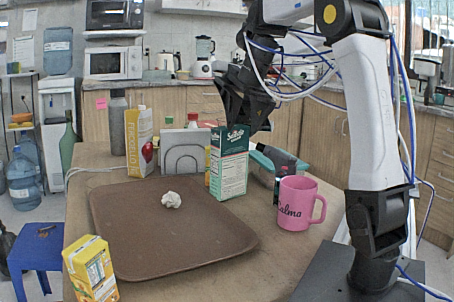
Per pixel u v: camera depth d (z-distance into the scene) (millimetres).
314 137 2681
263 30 590
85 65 2066
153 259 482
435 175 1589
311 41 742
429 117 1608
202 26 2783
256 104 690
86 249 334
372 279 338
